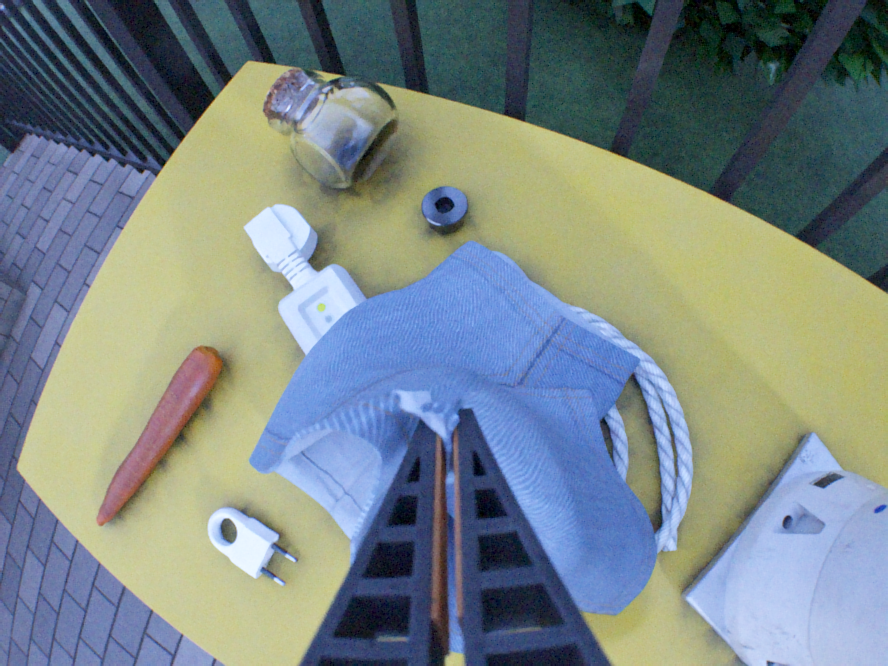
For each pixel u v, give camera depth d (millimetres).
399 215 334
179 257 340
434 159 347
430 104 366
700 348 289
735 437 269
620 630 239
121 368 314
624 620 240
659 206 323
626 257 312
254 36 433
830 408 266
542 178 336
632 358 262
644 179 331
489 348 272
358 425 109
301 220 303
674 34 1042
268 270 328
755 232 312
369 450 254
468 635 62
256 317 318
